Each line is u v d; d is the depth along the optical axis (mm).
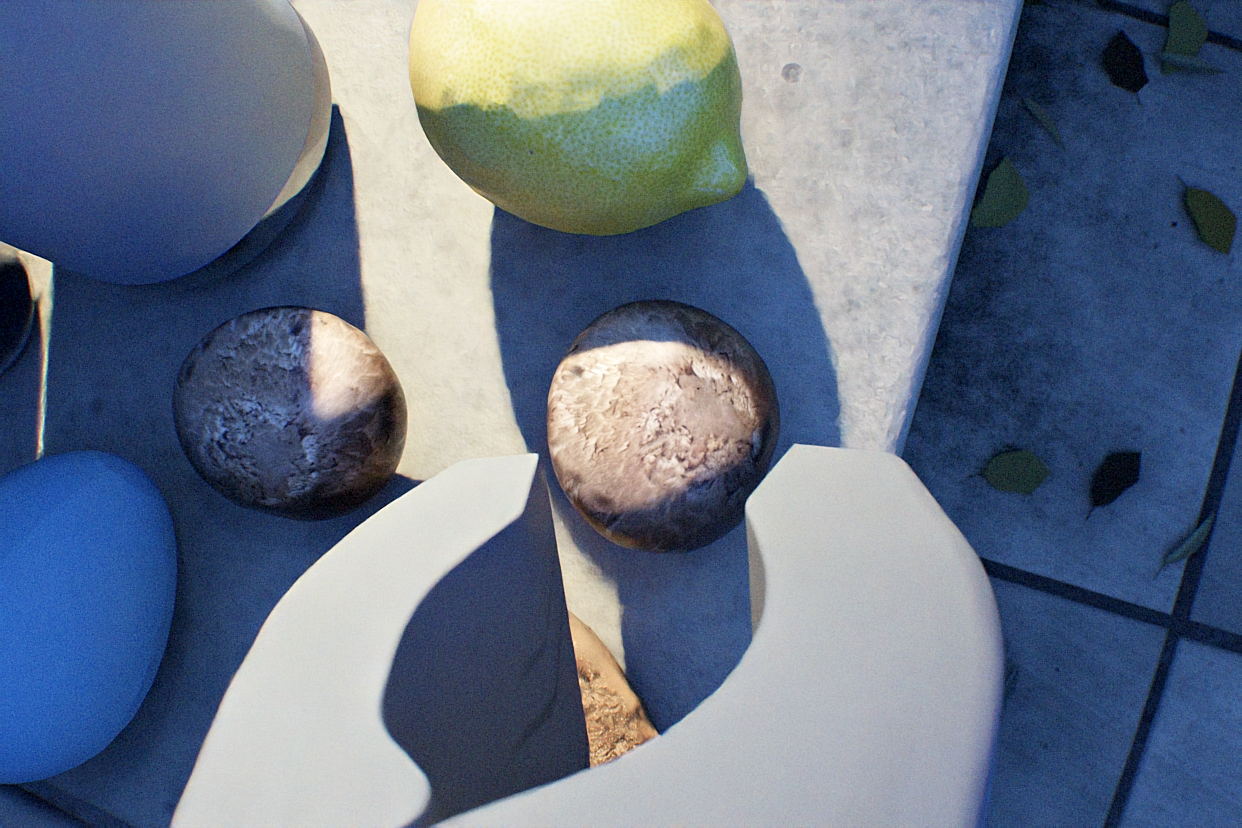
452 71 213
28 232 212
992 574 770
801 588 124
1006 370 782
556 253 265
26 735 219
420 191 272
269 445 236
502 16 208
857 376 252
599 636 254
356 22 280
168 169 216
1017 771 750
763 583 135
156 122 204
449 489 162
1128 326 772
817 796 97
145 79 195
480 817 99
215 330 241
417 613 128
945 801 95
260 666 120
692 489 221
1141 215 778
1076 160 790
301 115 251
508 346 264
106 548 228
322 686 116
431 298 269
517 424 262
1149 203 778
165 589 242
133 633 232
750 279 258
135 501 237
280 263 276
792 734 104
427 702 131
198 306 278
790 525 140
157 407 277
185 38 201
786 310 256
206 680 267
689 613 251
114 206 214
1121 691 744
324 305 273
